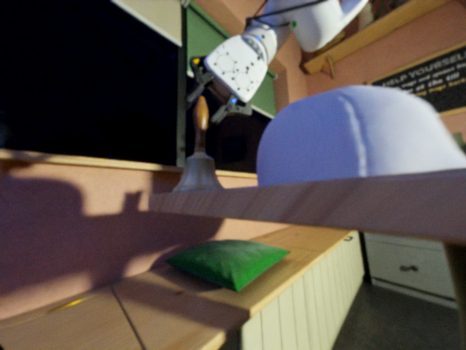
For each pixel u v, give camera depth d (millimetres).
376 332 915
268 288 516
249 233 1128
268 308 504
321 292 778
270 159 183
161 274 635
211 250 638
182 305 450
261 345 465
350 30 1962
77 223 555
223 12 1294
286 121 178
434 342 859
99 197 601
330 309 823
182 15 1183
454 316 1030
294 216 96
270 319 505
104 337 364
